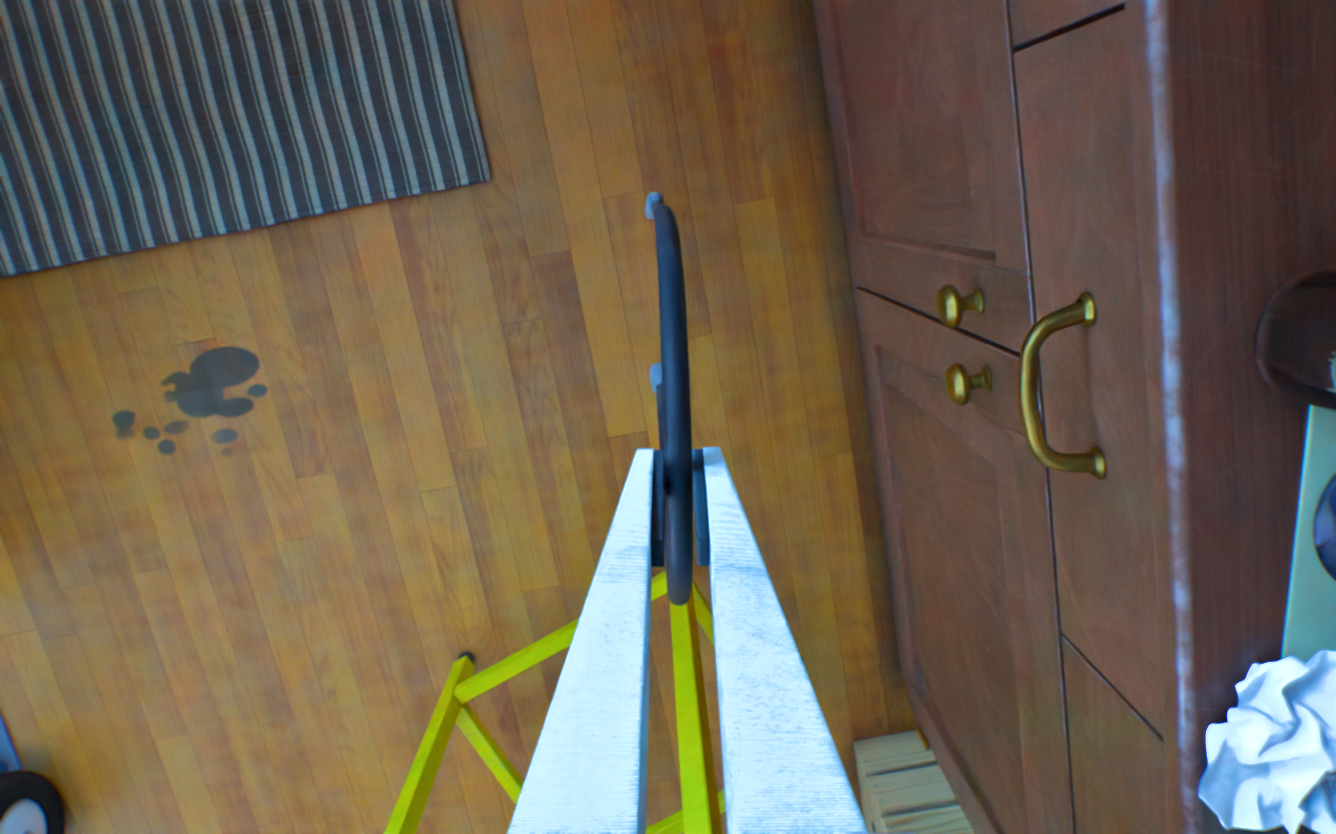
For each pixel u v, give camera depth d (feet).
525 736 4.741
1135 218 1.543
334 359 4.248
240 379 4.260
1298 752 1.510
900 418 3.533
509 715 4.710
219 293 4.165
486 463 4.381
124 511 4.412
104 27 3.863
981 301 2.357
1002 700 2.837
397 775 4.787
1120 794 2.038
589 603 0.400
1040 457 1.836
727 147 4.046
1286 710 1.514
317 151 4.000
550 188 4.077
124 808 4.814
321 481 4.390
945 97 2.374
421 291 4.178
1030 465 2.240
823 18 3.572
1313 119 1.345
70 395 4.269
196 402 4.283
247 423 4.315
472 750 4.757
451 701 4.146
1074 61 1.652
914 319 3.059
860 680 4.692
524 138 4.023
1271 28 1.313
